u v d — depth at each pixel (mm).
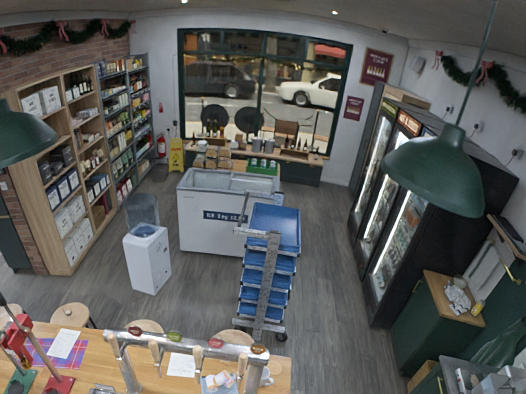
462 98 2047
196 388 1675
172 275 3586
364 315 3315
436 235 2155
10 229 3060
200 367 1186
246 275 2613
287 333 3134
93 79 2746
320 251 3946
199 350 1086
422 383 2123
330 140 4713
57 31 2093
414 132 2114
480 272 2066
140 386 1663
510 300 1789
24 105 1962
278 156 4779
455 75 1898
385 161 629
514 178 1519
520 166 1505
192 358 1779
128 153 4299
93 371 1720
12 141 628
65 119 2595
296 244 2287
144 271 3148
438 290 2275
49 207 2797
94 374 1709
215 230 3483
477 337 2194
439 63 2274
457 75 1840
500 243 1880
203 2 2569
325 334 3141
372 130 3857
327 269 3735
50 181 2704
